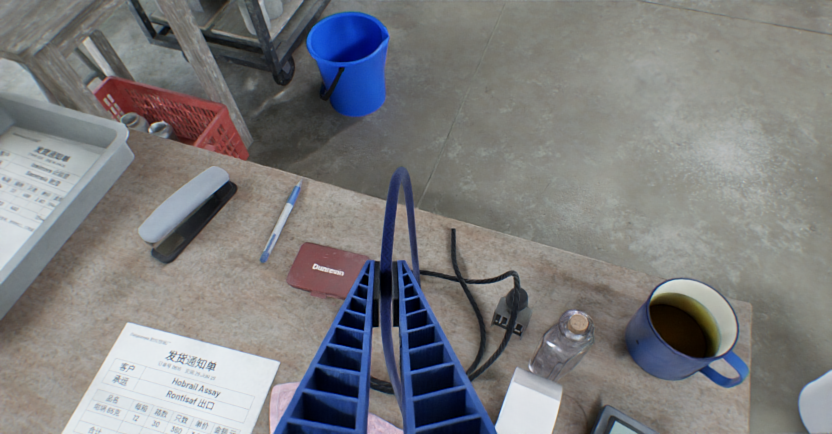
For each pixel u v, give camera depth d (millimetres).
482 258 673
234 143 1668
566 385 583
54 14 986
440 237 692
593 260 666
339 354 128
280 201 732
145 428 570
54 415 584
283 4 1806
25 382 605
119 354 616
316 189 742
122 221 723
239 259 684
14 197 736
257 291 658
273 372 599
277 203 731
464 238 690
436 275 655
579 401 573
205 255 689
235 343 622
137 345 622
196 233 701
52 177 753
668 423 558
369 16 1735
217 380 596
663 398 572
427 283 656
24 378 608
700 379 582
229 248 694
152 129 1695
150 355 614
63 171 759
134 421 574
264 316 639
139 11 1748
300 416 109
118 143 728
